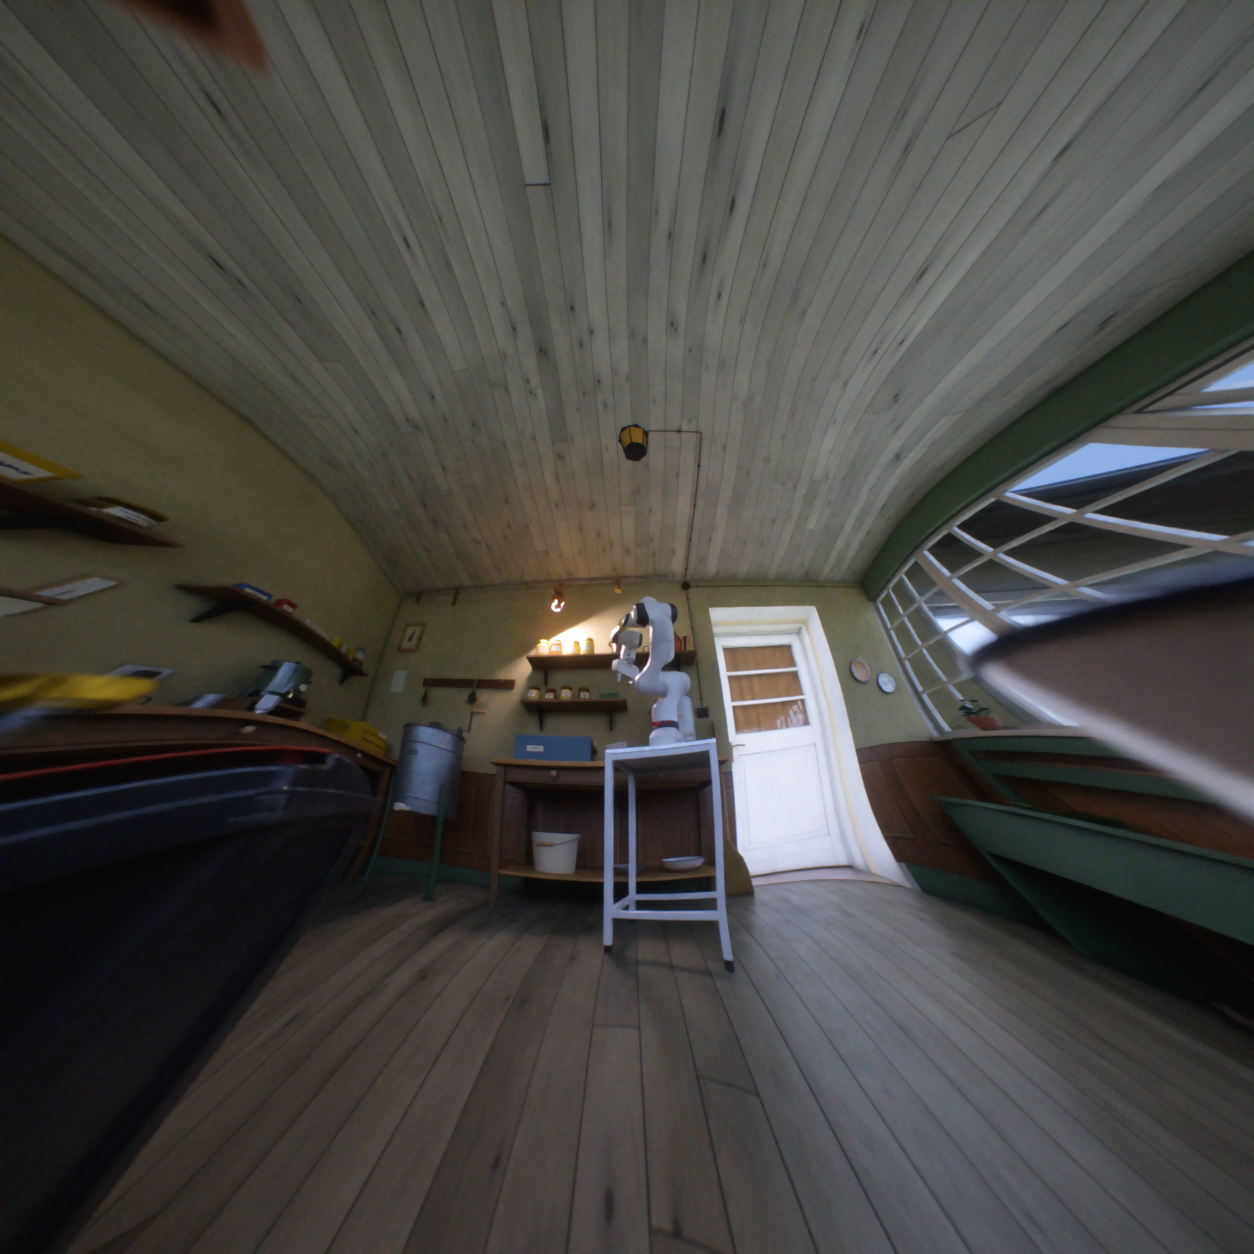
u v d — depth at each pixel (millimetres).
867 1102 584
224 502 1564
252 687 1478
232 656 1540
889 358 1426
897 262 1237
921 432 1696
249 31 179
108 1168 443
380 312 1301
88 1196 439
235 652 1549
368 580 2566
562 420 1792
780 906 1222
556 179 1067
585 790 2022
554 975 749
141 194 1261
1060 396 1636
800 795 2231
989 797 1812
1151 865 1265
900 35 1029
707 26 979
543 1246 437
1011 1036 837
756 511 2333
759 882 1712
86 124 1211
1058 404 1634
